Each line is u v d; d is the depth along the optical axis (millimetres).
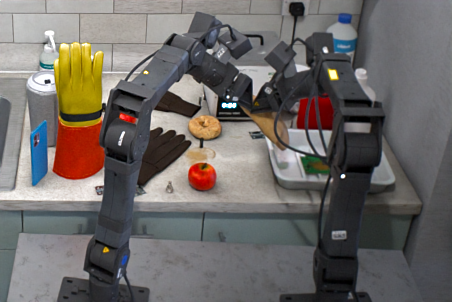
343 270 1543
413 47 1912
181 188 1907
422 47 1861
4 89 2309
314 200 1864
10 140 2083
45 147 1916
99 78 1843
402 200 1862
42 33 2331
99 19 2303
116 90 1492
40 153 1899
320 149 2037
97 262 1588
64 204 1878
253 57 2066
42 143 1895
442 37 1757
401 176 1942
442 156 1754
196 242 1796
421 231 1864
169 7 2277
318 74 1649
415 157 1897
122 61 2373
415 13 1902
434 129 1795
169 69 1547
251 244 1789
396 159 2002
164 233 1943
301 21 2290
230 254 1761
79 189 1907
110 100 1487
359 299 1587
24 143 2075
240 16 2286
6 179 1939
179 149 2026
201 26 1678
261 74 2073
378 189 1872
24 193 1895
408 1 1944
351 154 1436
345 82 1548
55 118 2008
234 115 2140
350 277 1550
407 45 1948
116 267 1570
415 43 1901
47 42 2346
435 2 1794
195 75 1702
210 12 2282
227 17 2289
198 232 1938
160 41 2335
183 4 2271
